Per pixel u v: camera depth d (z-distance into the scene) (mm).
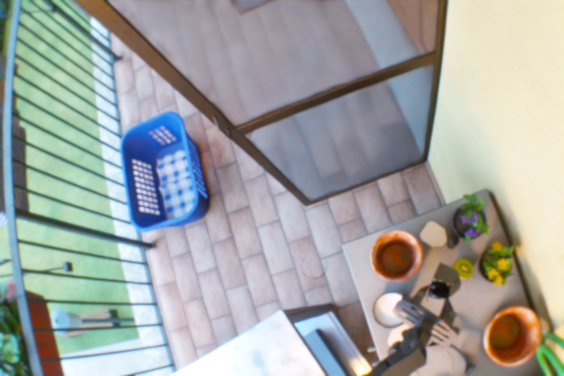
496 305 983
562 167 604
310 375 1083
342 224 2053
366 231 2015
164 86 2529
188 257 2219
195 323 2122
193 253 2216
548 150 640
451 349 988
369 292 1083
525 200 839
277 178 1604
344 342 1771
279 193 2173
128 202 2081
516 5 542
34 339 1192
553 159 631
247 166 2252
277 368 1110
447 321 819
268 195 2185
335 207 2080
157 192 2336
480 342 971
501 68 714
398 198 2010
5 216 1526
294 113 1161
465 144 1192
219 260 2170
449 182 1631
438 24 924
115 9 625
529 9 508
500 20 624
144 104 2537
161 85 2537
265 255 2116
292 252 2083
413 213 1974
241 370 1133
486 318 983
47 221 1518
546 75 547
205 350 2073
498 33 657
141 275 2267
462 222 943
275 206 2162
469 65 886
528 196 813
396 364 714
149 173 2405
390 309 942
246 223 2180
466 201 1070
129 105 2570
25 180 1793
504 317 962
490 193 1105
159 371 2107
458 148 1294
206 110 1011
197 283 2171
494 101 823
